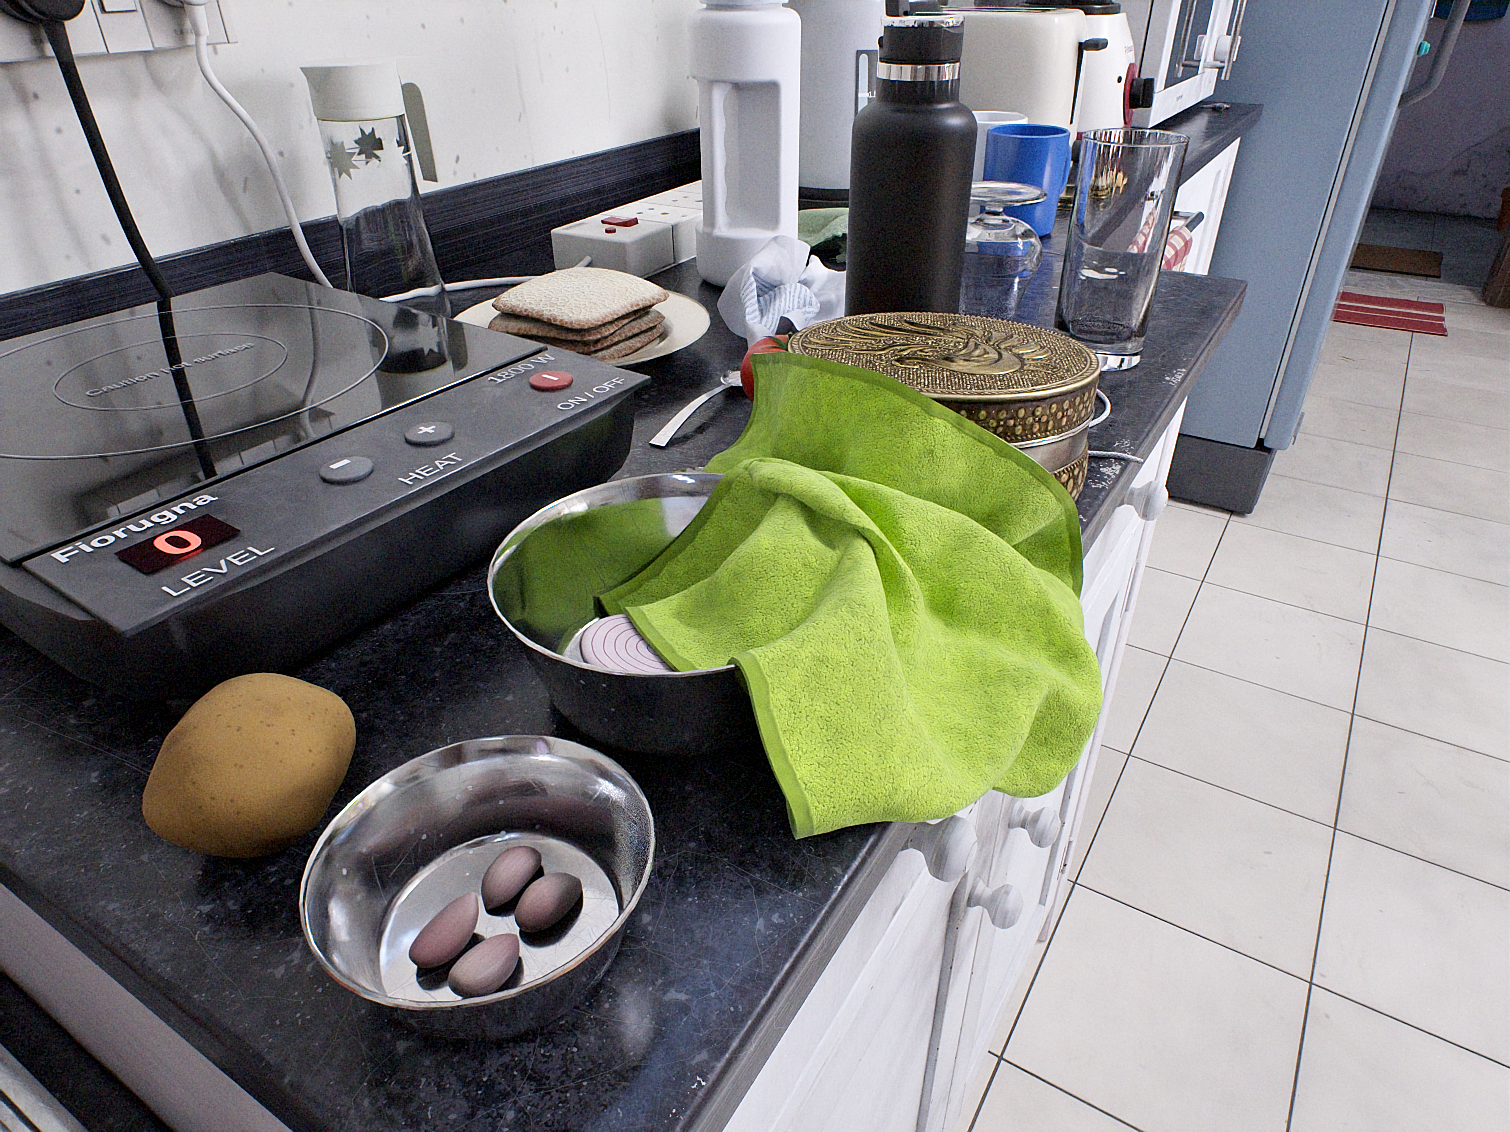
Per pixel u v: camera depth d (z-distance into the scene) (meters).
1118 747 1.588
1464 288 3.660
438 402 0.476
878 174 0.554
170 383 0.497
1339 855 1.396
